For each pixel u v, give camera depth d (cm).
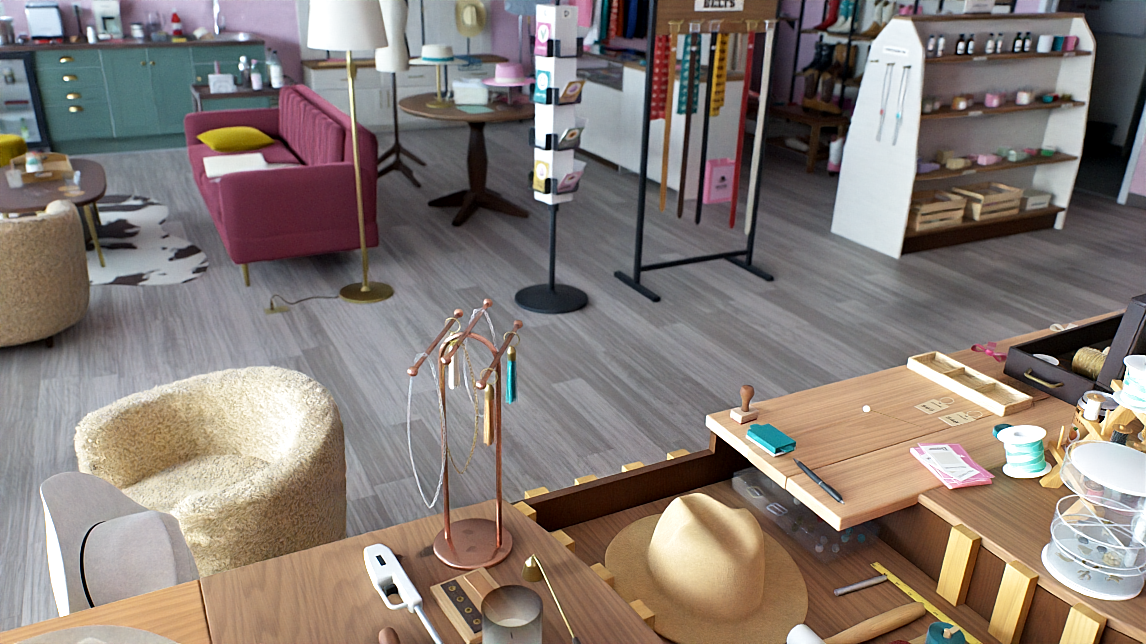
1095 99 859.1
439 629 120.5
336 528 230.9
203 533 195.4
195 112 646.0
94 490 155.1
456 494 306.4
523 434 344.5
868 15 881.1
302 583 128.2
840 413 166.8
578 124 442.5
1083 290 508.2
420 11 867.3
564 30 411.1
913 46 513.7
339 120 502.1
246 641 117.5
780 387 386.9
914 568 145.8
